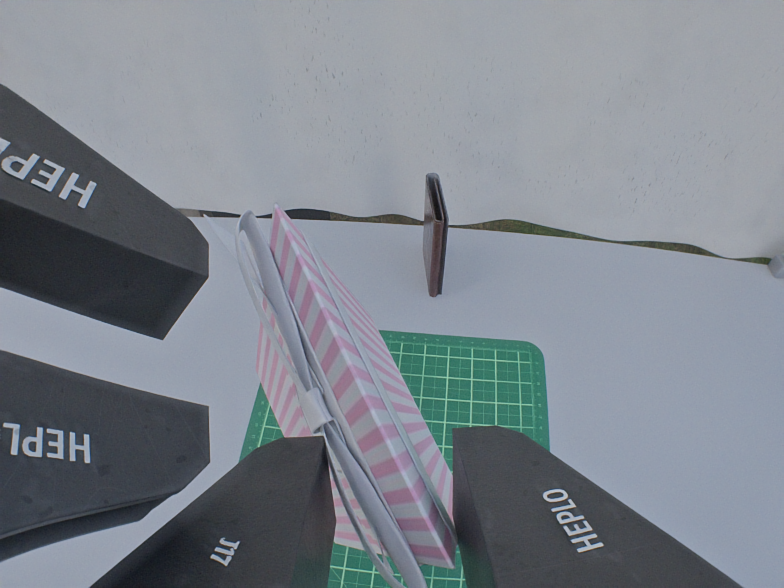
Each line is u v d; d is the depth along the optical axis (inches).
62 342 20.62
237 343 20.31
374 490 3.73
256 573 2.33
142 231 3.27
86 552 14.09
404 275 22.44
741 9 13.42
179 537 2.63
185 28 17.05
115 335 20.81
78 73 18.89
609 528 2.42
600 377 18.39
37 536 2.20
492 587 2.23
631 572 2.02
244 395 18.65
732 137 17.46
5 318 21.86
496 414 17.60
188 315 21.42
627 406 17.42
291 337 4.30
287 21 17.15
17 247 2.74
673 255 22.78
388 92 19.57
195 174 24.26
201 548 2.54
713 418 16.55
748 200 19.41
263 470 3.49
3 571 13.55
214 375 19.29
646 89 16.50
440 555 3.02
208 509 2.97
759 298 20.56
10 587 13.23
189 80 19.32
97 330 21.04
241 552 2.52
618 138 18.87
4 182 2.48
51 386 2.11
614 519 2.50
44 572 13.53
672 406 17.17
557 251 23.13
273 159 23.23
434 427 17.41
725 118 16.82
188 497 15.83
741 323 19.59
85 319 21.53
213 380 19.13
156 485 2.27
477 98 18.82
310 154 22.85
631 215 22.08
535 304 21.02
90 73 18.99
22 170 2.63
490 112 19.43
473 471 3.29
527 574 2.18
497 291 21.59
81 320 21.50
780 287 21.00
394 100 19.85
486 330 20.23
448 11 15.65
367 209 24.85
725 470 15.03
